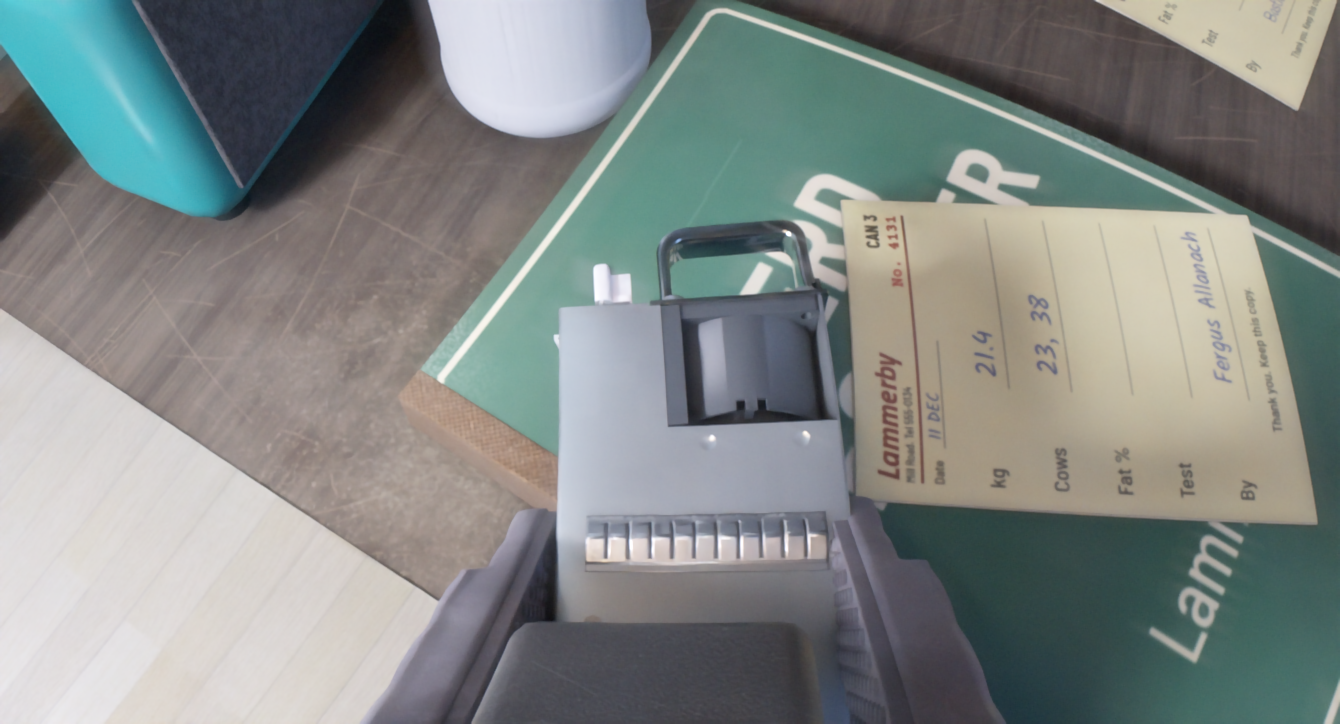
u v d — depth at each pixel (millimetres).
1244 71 220
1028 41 276
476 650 150
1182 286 193
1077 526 184
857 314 246
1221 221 192
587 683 78
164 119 343
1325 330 160
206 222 418
